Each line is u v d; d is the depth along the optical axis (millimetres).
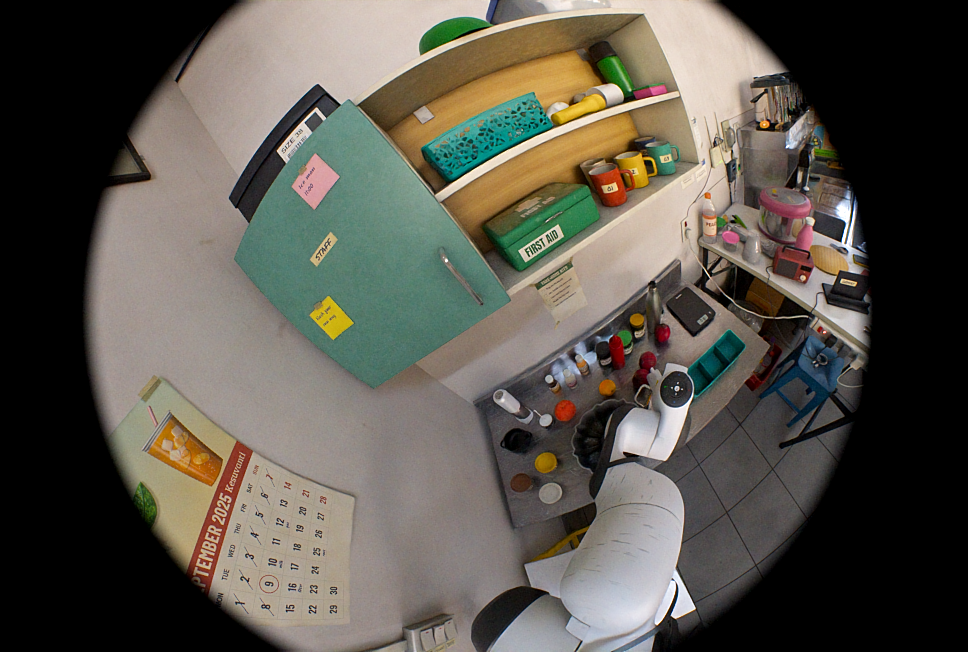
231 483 101
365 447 391
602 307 820
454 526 395
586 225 416
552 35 186
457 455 653
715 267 857
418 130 409
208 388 145
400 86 223
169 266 112
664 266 768
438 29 142
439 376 866
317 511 189
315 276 329
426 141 430
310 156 218
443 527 369
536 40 202
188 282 153
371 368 463
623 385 693
